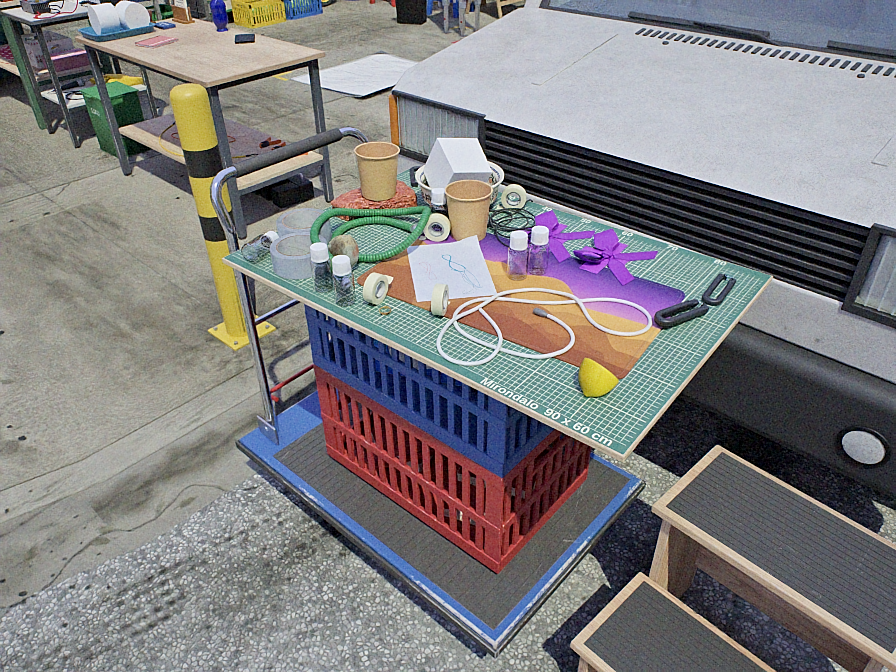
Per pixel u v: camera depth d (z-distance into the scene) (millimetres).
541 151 1739
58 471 2060
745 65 1756
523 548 1581
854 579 1216
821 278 1401
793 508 1343
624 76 1802
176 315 2719
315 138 1672
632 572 1743
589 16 2168
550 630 1621
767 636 1599
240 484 2005
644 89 1733
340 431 1714
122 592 1725
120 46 3268
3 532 1883
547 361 1130
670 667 1320
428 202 1540
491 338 1184
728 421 2175
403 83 2007
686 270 1351
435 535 1614
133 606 1694
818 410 1465
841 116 1516
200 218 2314
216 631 1636
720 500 1363
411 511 1645
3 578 1765
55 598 1716
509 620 1440
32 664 1580
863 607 1172
